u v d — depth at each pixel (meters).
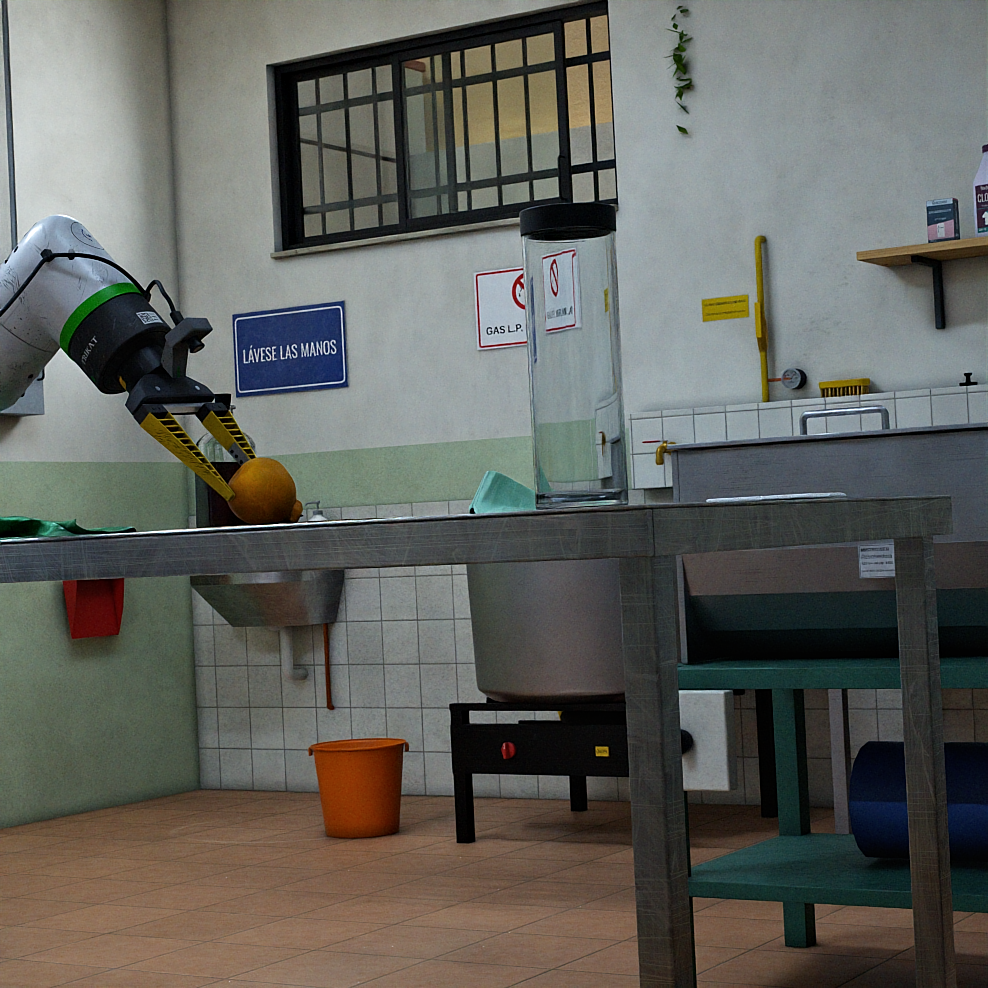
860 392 6.221
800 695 4.326
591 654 5.724
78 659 7.146
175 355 2.174
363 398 7.259
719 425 6.428
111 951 4.614
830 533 2.098
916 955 2.359
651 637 1.801
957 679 3.543
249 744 7.528
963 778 3.753
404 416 7.168
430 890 5.211
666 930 1.796
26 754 6.914
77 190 7.263
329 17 7.323
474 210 7.084
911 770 2.360
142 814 6.993
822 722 6.355
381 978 4.193
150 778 7.423
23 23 7.080
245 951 4.541
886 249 5.989
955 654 3.838
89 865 5.905
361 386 7.263
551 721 6.225
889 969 4.043
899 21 6.214
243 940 4.669
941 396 6.052
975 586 3.632
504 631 5.859
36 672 6.973
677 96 6.606
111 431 7.346
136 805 7.249
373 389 7.236
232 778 7.571
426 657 7.119
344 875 5.511
